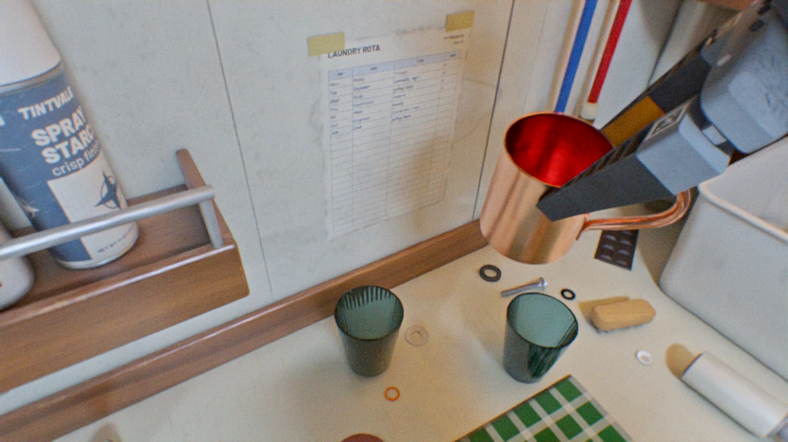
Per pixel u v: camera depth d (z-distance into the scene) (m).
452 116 0.598
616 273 0.773
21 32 0.261
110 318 0.305
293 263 0.598
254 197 0.506
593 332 0.677
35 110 0.279
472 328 0.677
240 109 0.439
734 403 0.556
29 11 0.267
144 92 0.385
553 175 0.395
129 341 0.324
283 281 0.608
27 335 0.280
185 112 0.413
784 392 0.608
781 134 0.185
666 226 0.875
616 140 0.337
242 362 0.624
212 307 0.348
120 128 0.392
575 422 0.567
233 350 0.612
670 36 0.756
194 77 0.400
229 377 0.606
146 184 0.432
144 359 0.545
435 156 0.625
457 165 0.664
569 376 0.617
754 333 0.632
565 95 0.647
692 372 0.588
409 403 0.584
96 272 0.355
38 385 0.496
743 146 0.190
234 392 0.589
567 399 0.590
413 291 0.731
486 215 0.378
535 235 0.345
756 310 0.617
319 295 0.643
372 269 0.674
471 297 0.724
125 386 0.545
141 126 0.400
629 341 0.666
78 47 0.343
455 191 0.697
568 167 0.380
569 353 0.648
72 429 0.539
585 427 0.562
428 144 0.604
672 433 0.562
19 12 0.259
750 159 0.687
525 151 0.381
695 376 0.586
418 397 0.590
